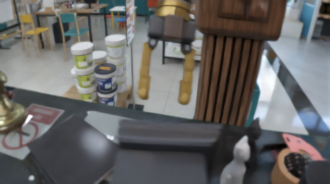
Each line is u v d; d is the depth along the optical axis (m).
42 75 3.116
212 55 0.773
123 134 0.197
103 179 0.427
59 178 0.395
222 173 0.407
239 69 0.778
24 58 3.737
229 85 0.806
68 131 0.518
